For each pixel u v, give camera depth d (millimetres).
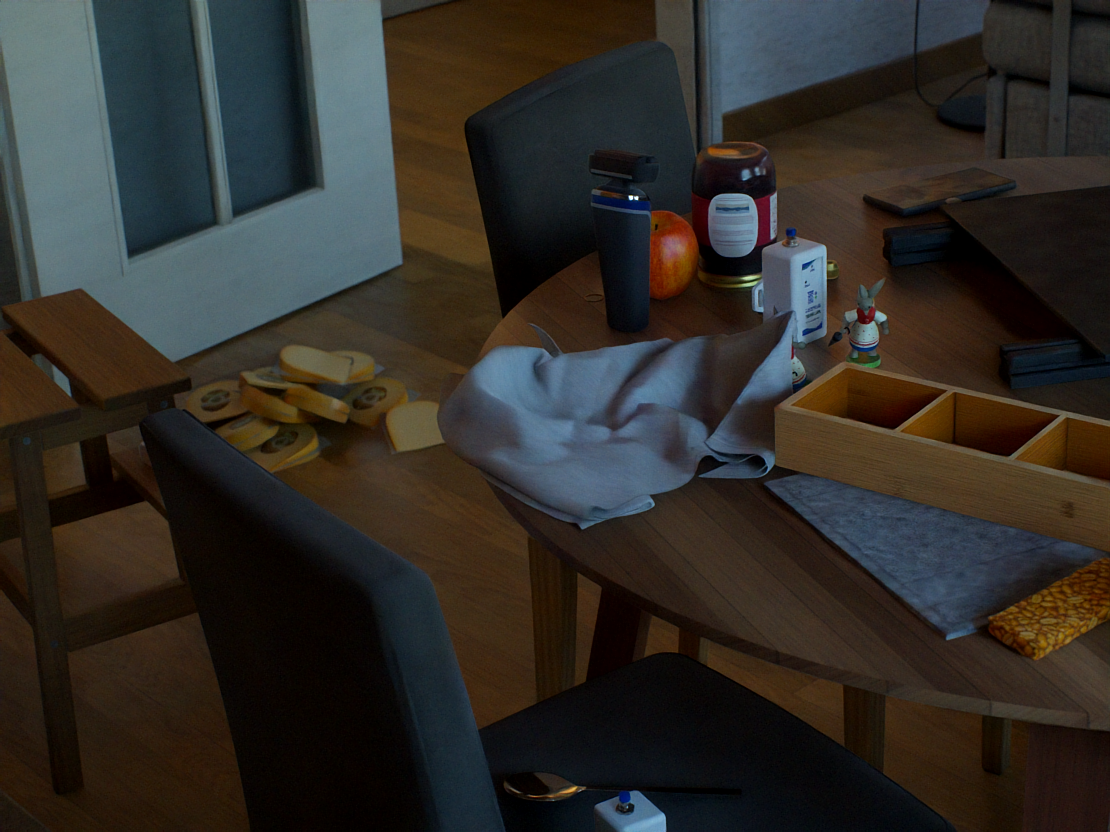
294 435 3637
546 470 1718
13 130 3626
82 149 3739
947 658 1467
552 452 1751
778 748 1917
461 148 5132
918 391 1744
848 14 5172
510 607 3125
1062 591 1504
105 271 3838
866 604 1538
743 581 1578
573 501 1677
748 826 1812
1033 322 1991
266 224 4108
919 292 2073
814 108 5165
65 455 3679
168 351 3993
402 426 3664
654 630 3044
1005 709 1415
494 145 2330
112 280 3855
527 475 1716
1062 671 1444
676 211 2584
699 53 4900
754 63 5010
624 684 2030
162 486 1677
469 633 3064
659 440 1786
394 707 1460
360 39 4185
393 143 5196
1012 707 1413
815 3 5087
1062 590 1505
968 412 1723
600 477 1713
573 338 2014
